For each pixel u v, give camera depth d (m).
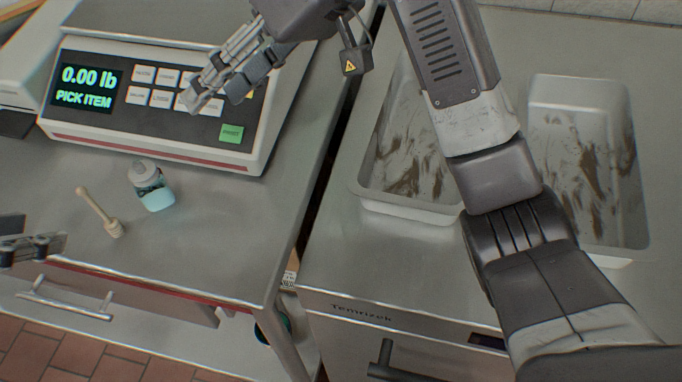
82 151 0.792
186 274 0.658
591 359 0.221
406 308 0.655
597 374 0.210
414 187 0.754
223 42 0.719
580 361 0.221
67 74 0.768
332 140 1.538
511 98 0.847
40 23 0.806
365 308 0.686
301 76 0.817
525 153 0.416
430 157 0.784
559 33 0.930
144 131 0.729
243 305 0.634
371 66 0.463
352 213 0.741
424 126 0.820
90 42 0.777
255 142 0.698
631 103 0.738
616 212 0.707
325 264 0.697
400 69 0.860
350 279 0.682
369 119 0.755
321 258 0.703
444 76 0.411
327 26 0.471
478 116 0.414
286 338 0.887
